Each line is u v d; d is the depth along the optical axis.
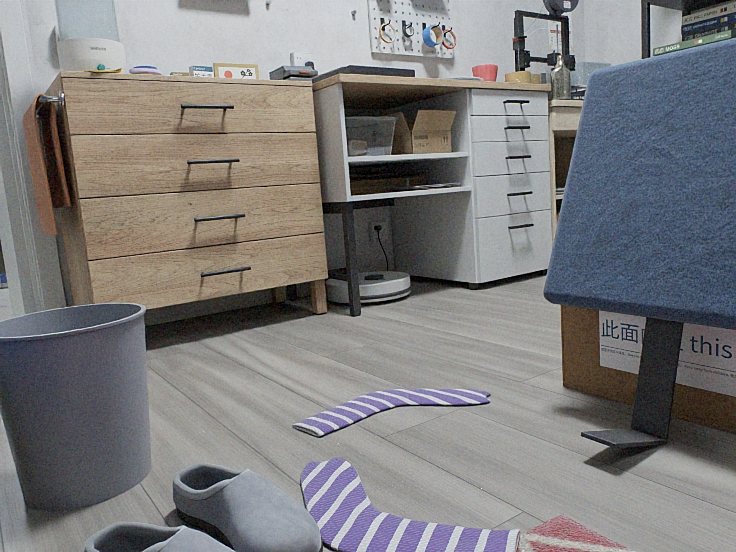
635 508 0.769
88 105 1.599
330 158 2.009
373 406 1.170
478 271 2.327
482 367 1.387
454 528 0.741
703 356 0.977
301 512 0.732
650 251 0.953
